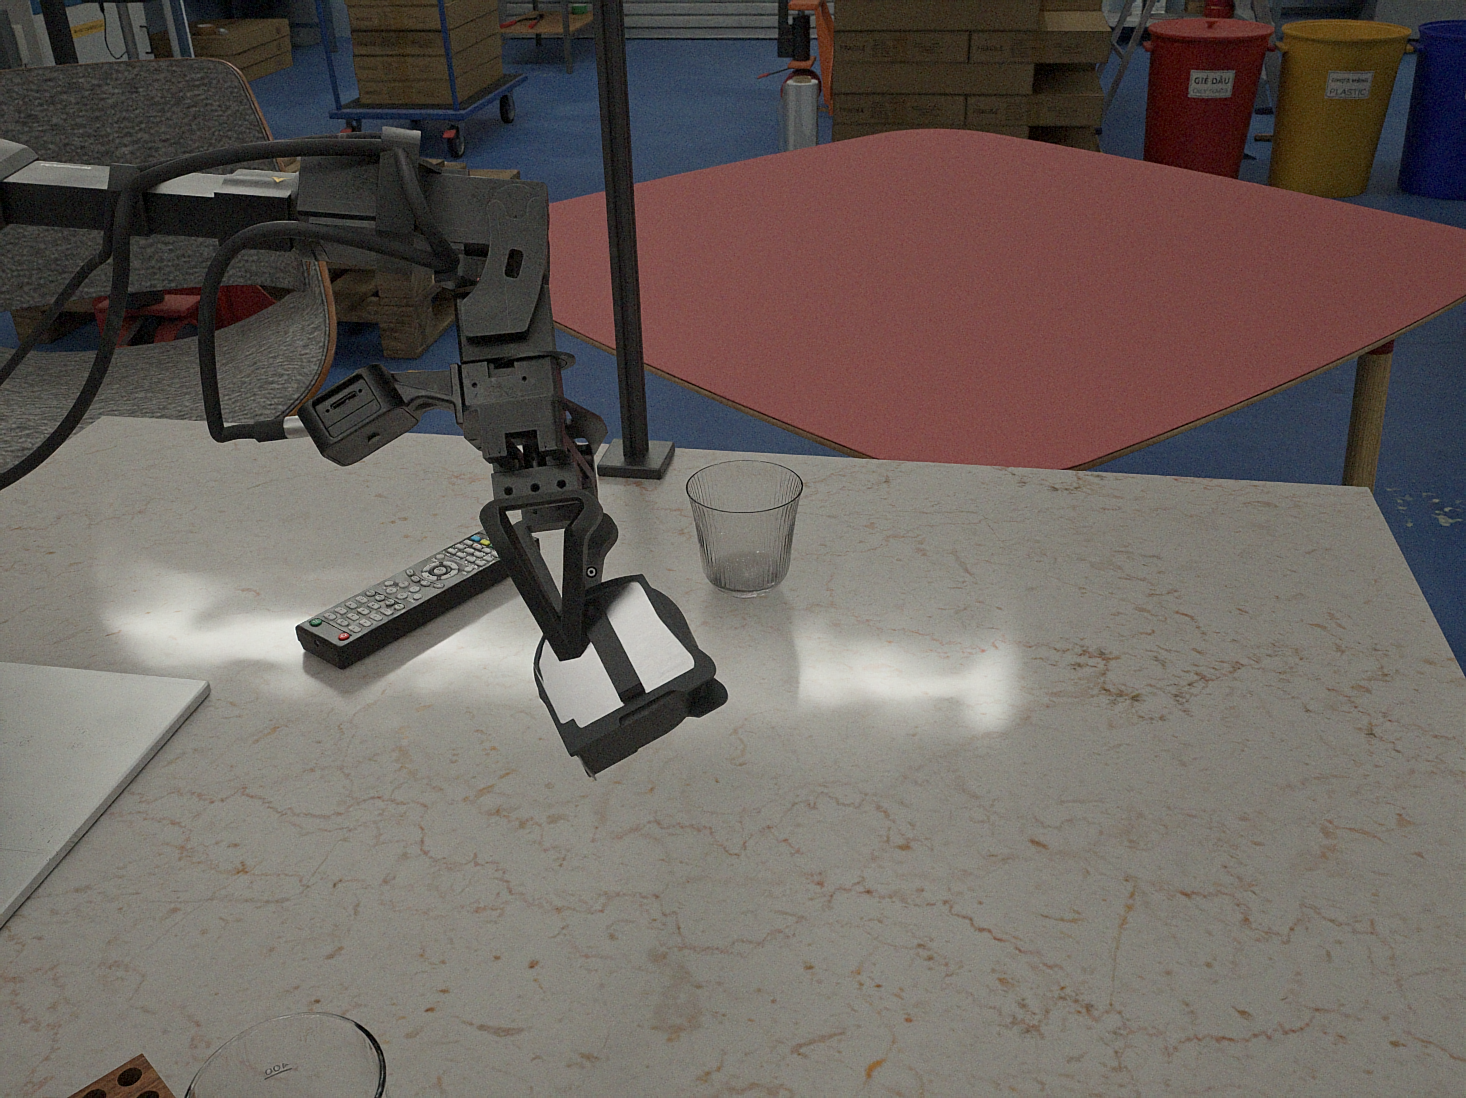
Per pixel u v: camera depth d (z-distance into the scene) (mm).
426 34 5595
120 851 799
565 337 3767
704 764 857
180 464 1271
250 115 2219
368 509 1180
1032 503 1160
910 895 751
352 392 640
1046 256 1862
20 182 623
